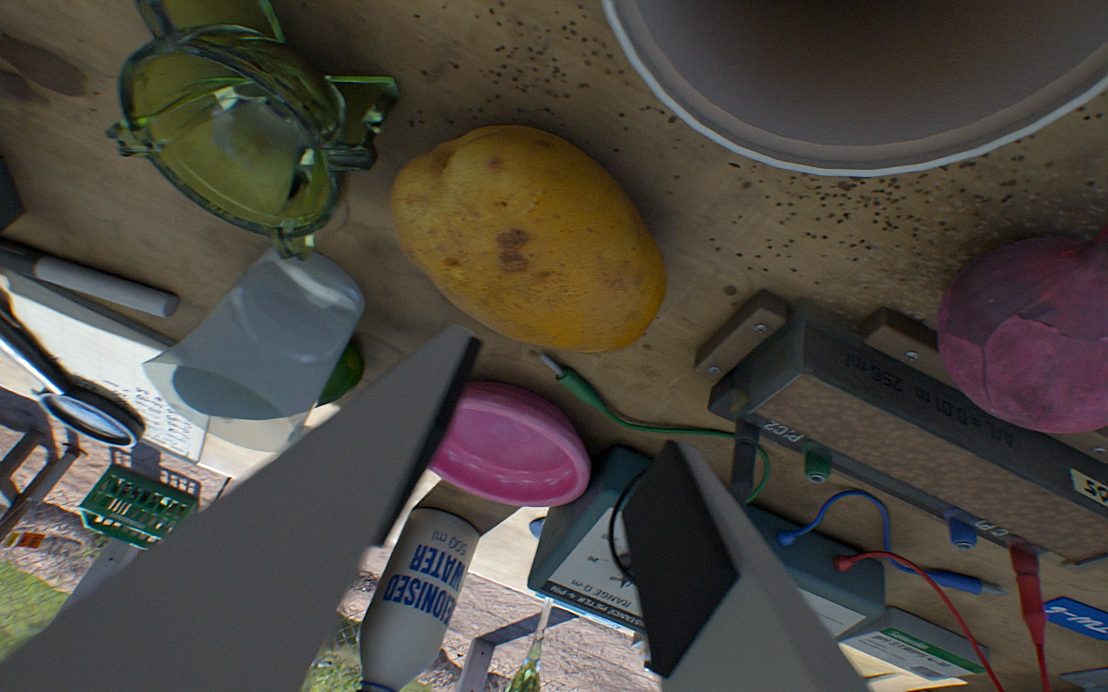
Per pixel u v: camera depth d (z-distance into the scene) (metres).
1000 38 0.171
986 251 0.278
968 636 0.419
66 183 0.388
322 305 0.367
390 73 0.283
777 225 0.293
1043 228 0.265
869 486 0.398
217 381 0.384
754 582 0.062
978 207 0.265
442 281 0.264
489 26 0.257
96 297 0.475
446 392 0.068
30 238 0.439
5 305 0.516
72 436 3.013
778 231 0.296
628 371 0.394
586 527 0.445
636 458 0.444
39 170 0.385
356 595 3.837
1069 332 0.226
